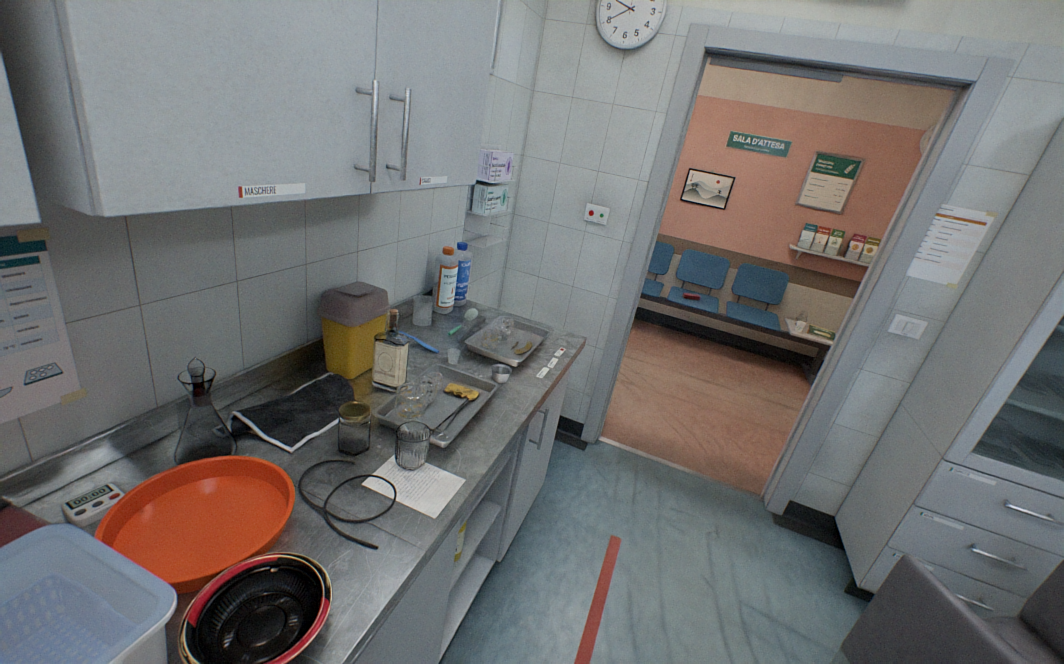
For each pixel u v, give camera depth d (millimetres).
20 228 692
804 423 2285
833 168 3919
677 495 2447
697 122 4177
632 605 1814
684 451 2823
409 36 883
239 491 887
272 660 608
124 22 483
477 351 1576
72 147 497
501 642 1597
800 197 4068
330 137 778
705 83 4063
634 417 3076
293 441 1029
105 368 855
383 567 800
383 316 1326
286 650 648
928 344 1981
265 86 646
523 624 1669
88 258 781
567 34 2107
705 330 4724
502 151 2017
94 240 782
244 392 1148
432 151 1065
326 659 656
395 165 927
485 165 1904
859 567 1999
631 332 4470
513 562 1897
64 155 506
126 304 856
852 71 1843
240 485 901
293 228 1160
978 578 1766
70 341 792
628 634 1704
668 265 4553
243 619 681
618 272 2364
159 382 957
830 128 3847
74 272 769
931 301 1930
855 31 1753
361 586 763
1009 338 1553
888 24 1715
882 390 2100
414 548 845
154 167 548
